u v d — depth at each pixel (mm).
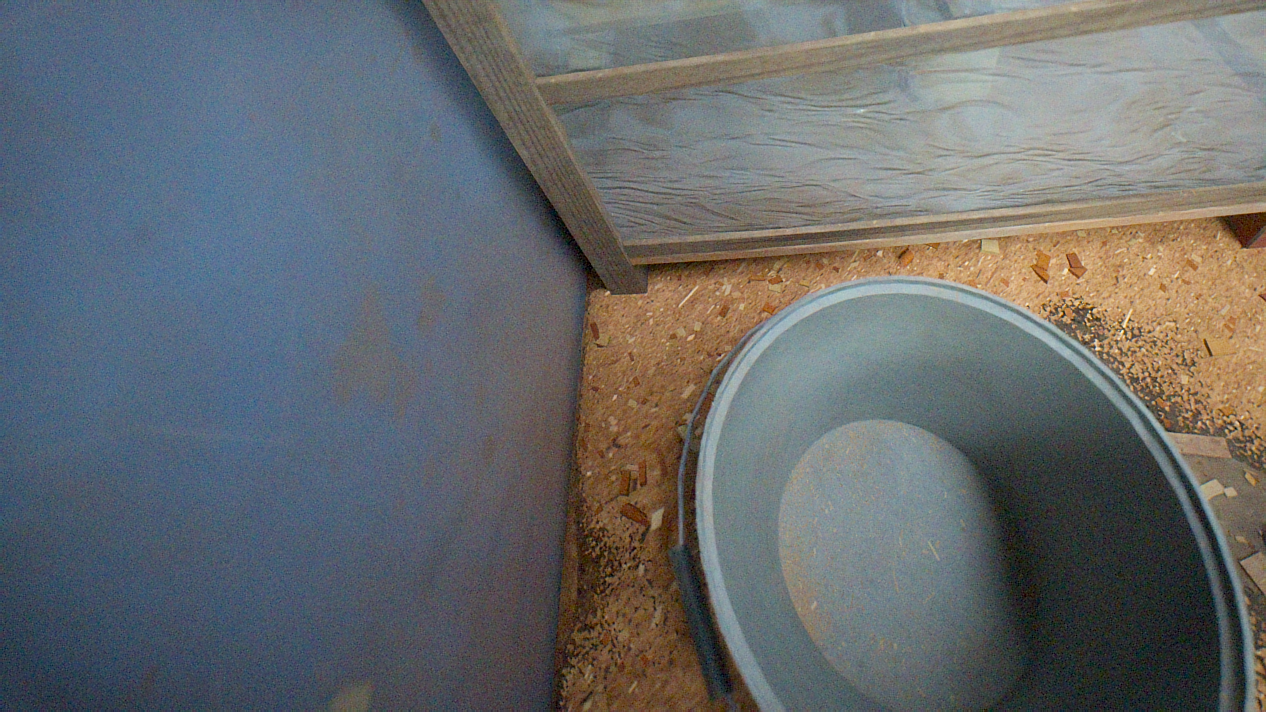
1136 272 630
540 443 604
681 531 413
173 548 239
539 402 619
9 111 213
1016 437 482
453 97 556
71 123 234
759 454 509
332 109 393
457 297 502
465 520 451
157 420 245
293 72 364
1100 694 352
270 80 345
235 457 277
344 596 322
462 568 435
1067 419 413
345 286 375
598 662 535
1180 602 315
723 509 413
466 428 477
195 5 303
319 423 332
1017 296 654
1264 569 452
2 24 215
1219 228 627
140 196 257
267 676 267
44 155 222
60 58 234
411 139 478
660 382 695
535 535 556
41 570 194
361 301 387
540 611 539
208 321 278
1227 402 533
